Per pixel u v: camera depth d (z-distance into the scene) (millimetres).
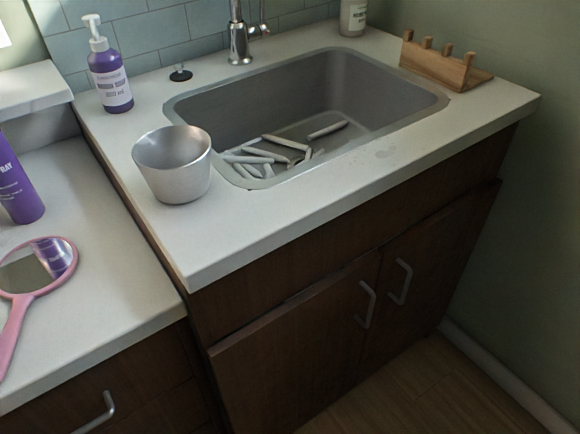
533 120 818
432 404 1183
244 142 910
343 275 711
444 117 693
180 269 482
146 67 862
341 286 721
